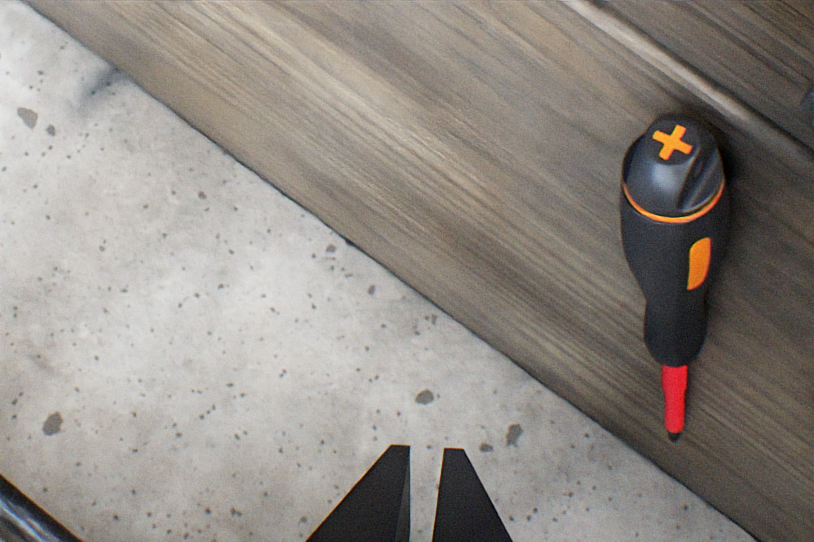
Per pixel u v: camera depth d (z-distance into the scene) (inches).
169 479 23.54
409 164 22.01
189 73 24.49
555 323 22.62
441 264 23.64
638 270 17.65
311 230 25.43
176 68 24.67
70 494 23.34
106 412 23.92
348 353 24.58
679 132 16.37
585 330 22.18
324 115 22.60
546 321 22.76
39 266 24.87
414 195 22.58
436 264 23.75
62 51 26.51
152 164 25.74
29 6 26.84
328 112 22.45
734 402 20.87
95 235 25.15
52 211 25.28
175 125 26.07
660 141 16.37
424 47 19.55
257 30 22.05
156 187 25.57
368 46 20.41
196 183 25.65
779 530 22.76
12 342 24.30
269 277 25.04
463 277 23.48
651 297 18.27
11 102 26.05
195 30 23.29
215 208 25.48
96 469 23.53
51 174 25.55
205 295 24.84
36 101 26.09
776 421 20.50
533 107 18.92
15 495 22.24
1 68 26.30
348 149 22.88
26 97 26.11
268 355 24.48
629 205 16.84
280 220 25.47
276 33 21.76
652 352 19.60
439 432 24.11
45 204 25.32
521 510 23.65
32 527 22.04
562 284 21.64
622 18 16.82
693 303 18.53
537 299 22.44
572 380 23.62
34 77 26.27
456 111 20.16
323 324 24.76
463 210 21.95
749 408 20.72
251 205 25.55
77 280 24.81
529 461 23.99
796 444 20.59
